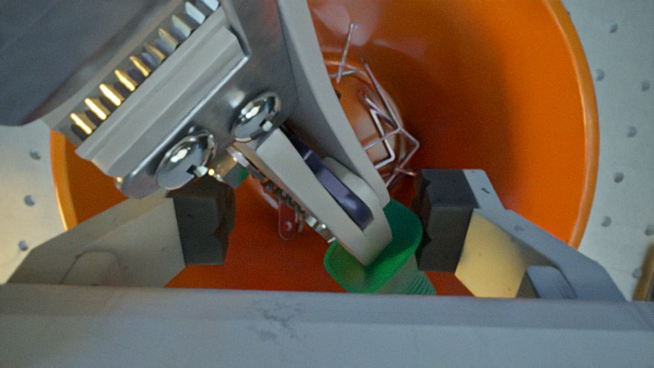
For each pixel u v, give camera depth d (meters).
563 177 0.238
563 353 0.052
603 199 0.508
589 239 0.514
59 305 0.055
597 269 0.076
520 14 0.231
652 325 0.057
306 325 0.054
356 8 0.340
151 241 0.086
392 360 0.050
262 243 0.412
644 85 0.502
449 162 0.387
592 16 0.483
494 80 0.288
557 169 0.243
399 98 0.480
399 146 0.491
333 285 0.368
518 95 0.269
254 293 0.059
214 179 0.094
